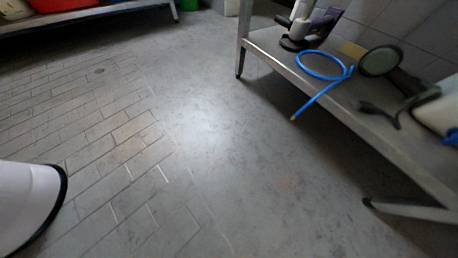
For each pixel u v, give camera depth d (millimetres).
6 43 861
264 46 465
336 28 594
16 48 824
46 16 676
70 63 740
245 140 509
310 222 368
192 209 374
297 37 429
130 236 329
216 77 712
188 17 1210
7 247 264
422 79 417
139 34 975
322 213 382
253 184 422
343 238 348
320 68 407
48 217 326
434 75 419
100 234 326
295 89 691
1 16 617
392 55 303
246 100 626
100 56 790
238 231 351
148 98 605
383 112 298
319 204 395
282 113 594
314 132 545
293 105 625
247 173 440
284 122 566
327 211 385
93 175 407
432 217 250
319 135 538
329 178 441
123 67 732
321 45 503
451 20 342
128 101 590
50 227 324
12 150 432
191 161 453
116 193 384
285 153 487
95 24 1071
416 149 258
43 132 480
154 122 533
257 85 691
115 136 489
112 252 308
